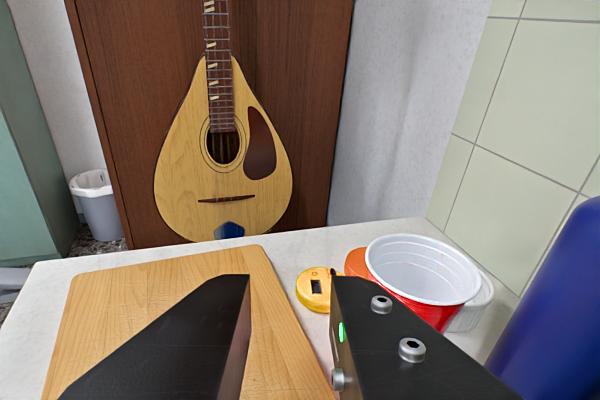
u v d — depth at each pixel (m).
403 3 0.596
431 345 0.086
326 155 0.918
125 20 0.660
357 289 0.114
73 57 1.748
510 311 0.416
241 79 0.623
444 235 0.553
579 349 0.223
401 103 0.633
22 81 1.633
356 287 0.115
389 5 0.636
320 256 0.502
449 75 0.512
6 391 0.321
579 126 0.347
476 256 0.496
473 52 0.466
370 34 0.709
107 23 0.656
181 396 0.071
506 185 0.436
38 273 0.461
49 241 1.773
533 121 0.393
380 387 0.073
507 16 0.409
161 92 0.743
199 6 0.676
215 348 0.086
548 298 0.233
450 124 0.521
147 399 0.071
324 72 0.800
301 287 0.419
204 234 0.759
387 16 0.645
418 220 0.591
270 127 0.678
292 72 0.783
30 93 1.704
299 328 0.361
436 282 0.334
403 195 0.658
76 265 0.476
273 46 0.745
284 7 0.710
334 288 0.116
